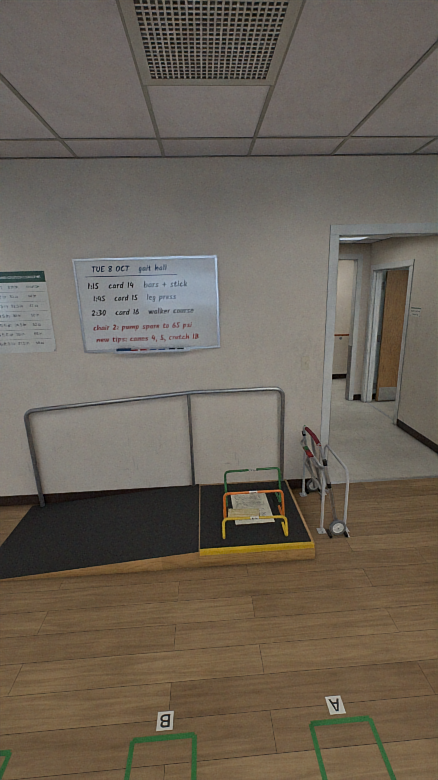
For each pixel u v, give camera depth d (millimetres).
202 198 2595
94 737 1485
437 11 1245
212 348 2892
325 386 3025
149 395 2907
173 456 3124
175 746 1448
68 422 2981
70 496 3157
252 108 1875
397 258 4497
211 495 2991
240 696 1619
